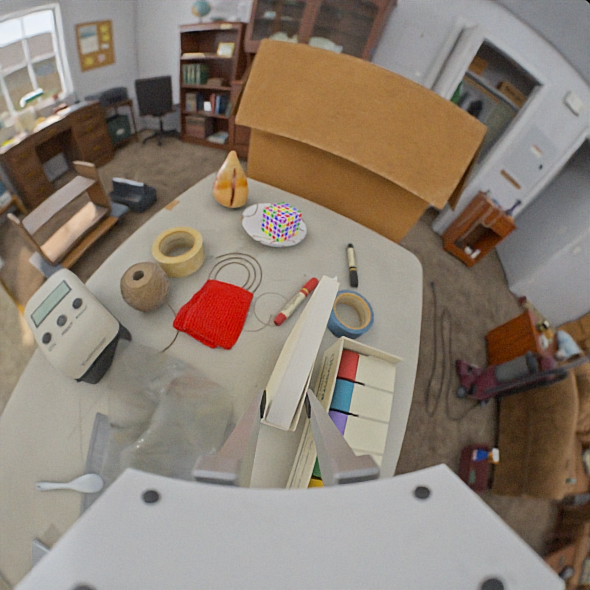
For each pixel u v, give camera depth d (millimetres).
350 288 496
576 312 1686
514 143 1032
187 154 1968
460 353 1442
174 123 2179
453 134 329
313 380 381
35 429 212
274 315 424
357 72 310
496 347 1394
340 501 50
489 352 1454
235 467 68
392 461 333
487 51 695
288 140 541
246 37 967
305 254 516
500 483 839
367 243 591
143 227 461
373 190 578
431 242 2069
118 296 370
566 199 1292
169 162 1839
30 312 208
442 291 1721
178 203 521
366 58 932
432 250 1997
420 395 1211
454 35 575
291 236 496
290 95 385
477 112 1103
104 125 1382
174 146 2048
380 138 399
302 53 305
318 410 132
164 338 357
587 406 593
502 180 1368
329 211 625
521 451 830
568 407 612
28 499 143
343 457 74
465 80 1098
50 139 1125
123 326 318
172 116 2085
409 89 301
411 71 1028
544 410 760
